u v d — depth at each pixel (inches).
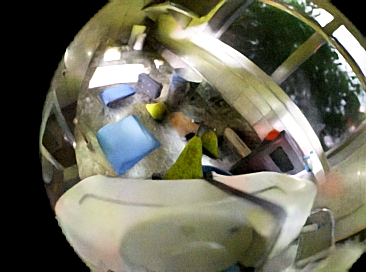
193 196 2.35
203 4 10.51
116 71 10.64
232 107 18.90
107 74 9.07
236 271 3.91
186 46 19.05
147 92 13.02
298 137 14.11
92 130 5.91
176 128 13.46
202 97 21.74
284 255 13.18
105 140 6.23
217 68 17.92
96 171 5.05
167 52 22.06
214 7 10.41
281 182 3.12
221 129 19.22
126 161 6.80
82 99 5.14
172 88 12.86
